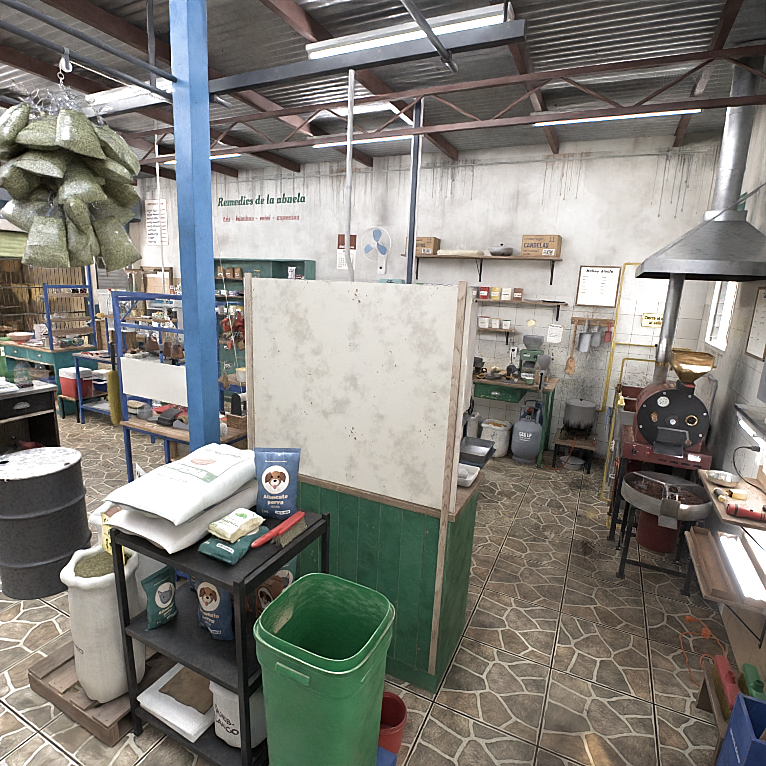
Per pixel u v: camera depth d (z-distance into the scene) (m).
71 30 1.437
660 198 4.419
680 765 1.767
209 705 1.738
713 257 2.418
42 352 5.632
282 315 2.052
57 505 2.505
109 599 1.726
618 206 4.586
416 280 5.662
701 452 3.085
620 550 3.070
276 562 1.509
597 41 2.737
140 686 1.891
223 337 6.588
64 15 2.669
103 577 1.693
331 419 2.040
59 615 2.414
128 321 5.046
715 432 3.378
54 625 2.343
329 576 1.550
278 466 1.707
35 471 2.484
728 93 3.319
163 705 1.734
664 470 3.616
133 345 5.614
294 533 1.640
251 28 2.791
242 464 1.714
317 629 1.598
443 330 1.739
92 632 1.708
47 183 1.626
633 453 3.201
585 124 4.134
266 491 1.710
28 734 1.771
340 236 6.000
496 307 5.301
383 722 1.899
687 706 2.032
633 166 4.466
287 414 2.144
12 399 3.182
